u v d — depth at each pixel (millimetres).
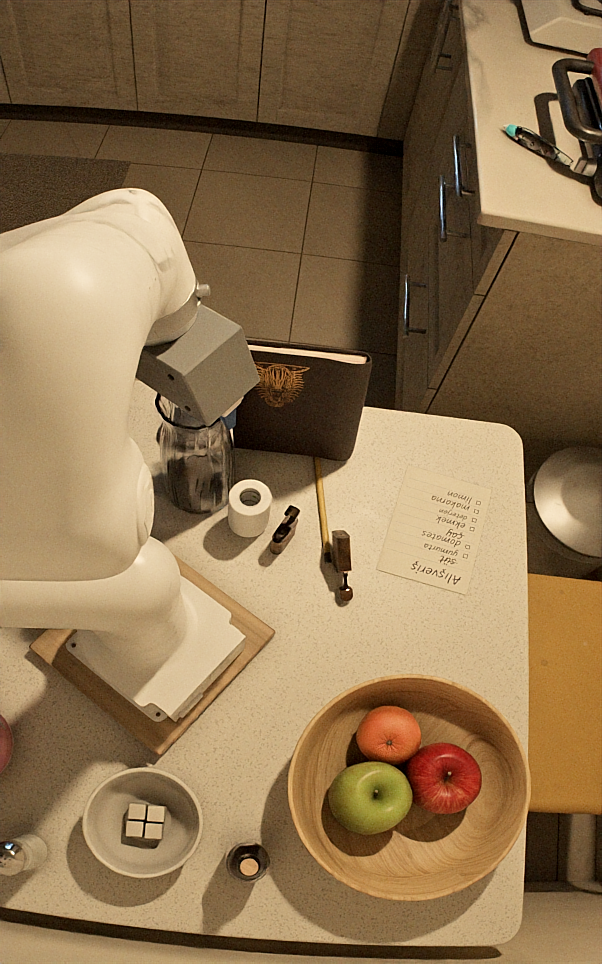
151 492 335
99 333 272
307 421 797
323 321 1904
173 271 406
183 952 615
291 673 757
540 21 1079
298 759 657
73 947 576
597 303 1047
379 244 2056
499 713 689
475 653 787
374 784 647
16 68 1913
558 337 1136
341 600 799
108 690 710
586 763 992
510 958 662
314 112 2042
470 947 717
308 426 807
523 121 1003
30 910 618
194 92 1995
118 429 294
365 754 684
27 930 610
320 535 831
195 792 690
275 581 801
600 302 1044
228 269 1954
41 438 276
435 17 1703
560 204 922
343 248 2034
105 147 2143
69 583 478
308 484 859
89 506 296
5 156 2080
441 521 854
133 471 317
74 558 305
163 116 2157
